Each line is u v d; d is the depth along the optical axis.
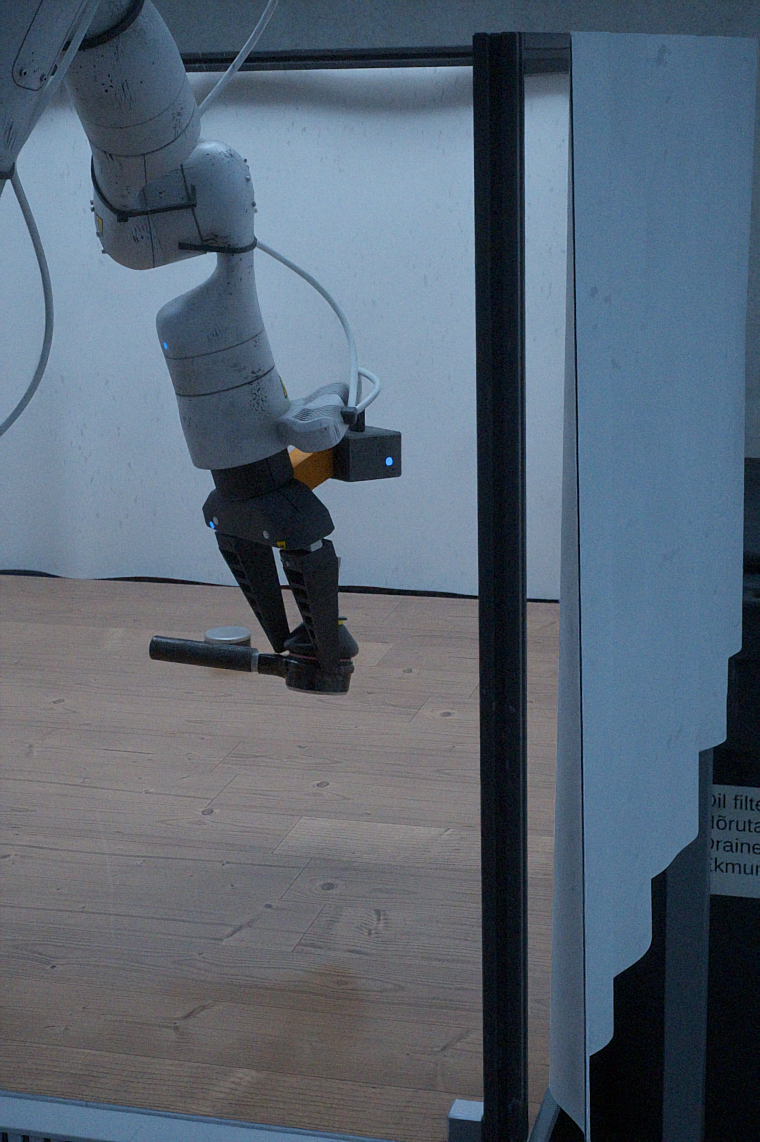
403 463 2.059
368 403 1.317
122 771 1.574
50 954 1.252
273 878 1.361
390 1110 1.057
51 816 1.483
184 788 1.534
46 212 2.084
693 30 2.682
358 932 1.274
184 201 1.242
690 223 1.298
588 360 0.997
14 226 2.104
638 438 1.132
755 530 2.237
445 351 2.016
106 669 1.840
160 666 1.845
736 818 2.219
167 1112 1.063
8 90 1.003
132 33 1.117
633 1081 2.366
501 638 0.947
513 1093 1.002
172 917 1.303
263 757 1.598
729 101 1.560
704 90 1.429
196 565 2.140
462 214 1.971
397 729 1.657
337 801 1.499
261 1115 1.055
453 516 2.054
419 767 1.567
